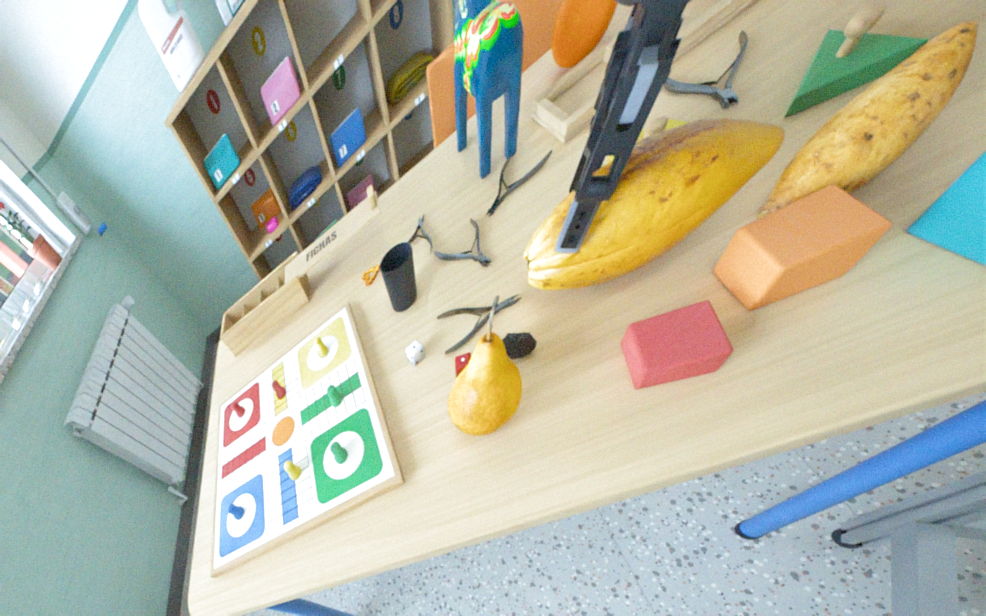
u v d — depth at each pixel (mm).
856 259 208
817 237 208
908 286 200
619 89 186
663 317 250
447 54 683
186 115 1483
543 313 331
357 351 455
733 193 234
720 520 679
